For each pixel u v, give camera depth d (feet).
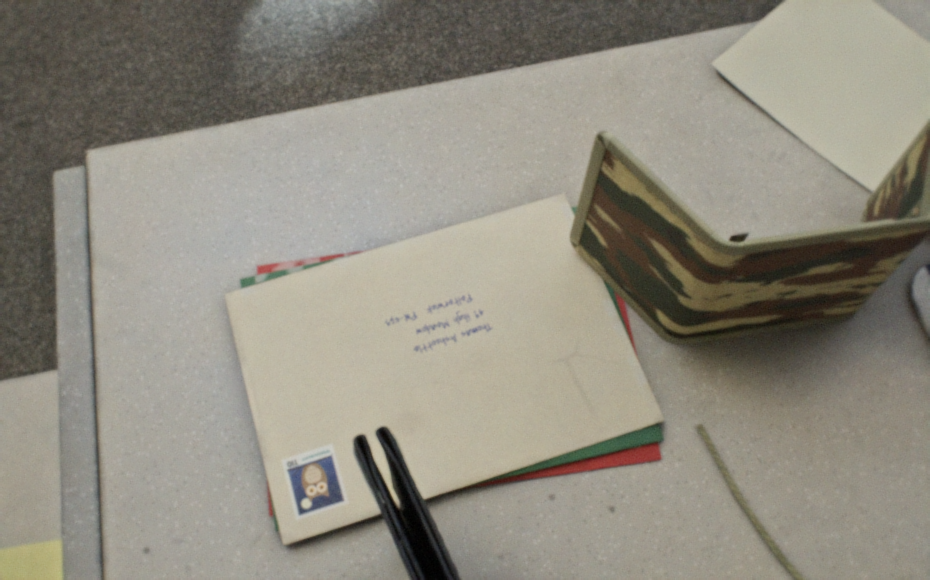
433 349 1.580
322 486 1.486
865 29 1.864
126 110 6.075
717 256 1.309
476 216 1.722
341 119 1.829
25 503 2.400
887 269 1.432
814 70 1.828
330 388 1.557
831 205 1.703
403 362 1.572
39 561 2.333
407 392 1.549
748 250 1.289
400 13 6.340
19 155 5.953
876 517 1.458
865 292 1.501
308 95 6.070
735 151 1.761
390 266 1.652
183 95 6.110
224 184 1.774
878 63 1.833
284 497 1.481
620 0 6.314
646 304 1.550
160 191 1.773
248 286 1.655
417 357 1.575
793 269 1.374
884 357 1.572
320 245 1.708
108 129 6.015
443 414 1.530
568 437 1.505
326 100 6.047
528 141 1.789
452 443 1.508
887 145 1.748
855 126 1.773
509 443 1.504
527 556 1.453
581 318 1.595
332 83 6.105
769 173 1.737
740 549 1.445
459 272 1.642
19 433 2.483
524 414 1.524
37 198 5.806
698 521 1.466
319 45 6.247
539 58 6.127
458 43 6.208
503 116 1.817
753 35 1.851
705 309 1.454
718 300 1.431
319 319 1.613
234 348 1.626
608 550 1.452
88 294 1.685
